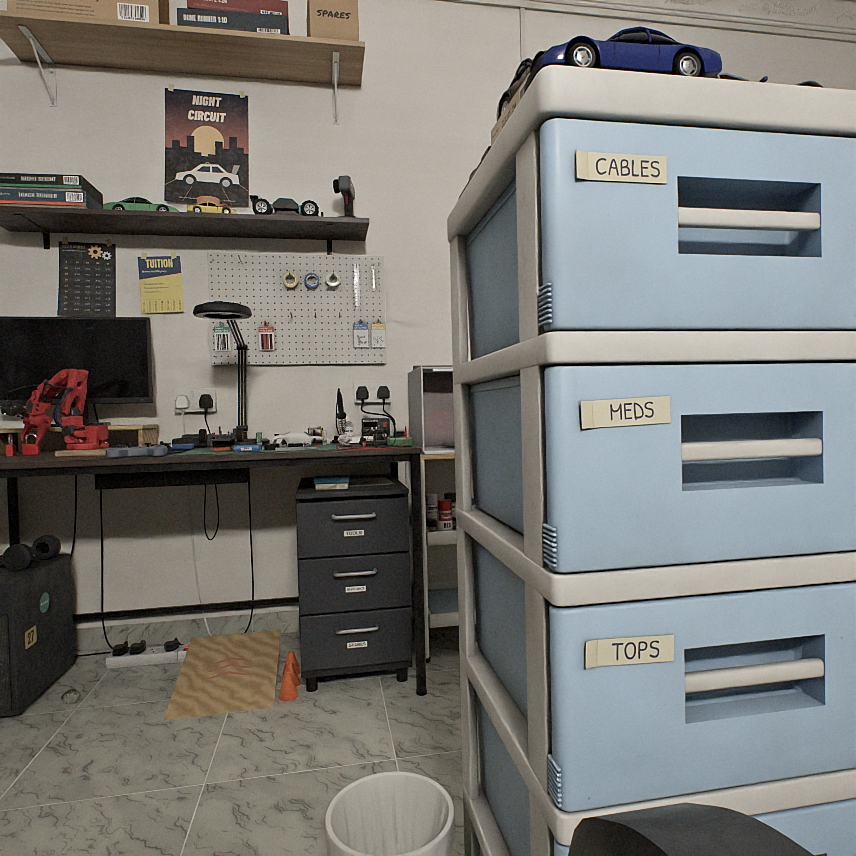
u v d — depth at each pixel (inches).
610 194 20.18
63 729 62.60
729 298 21.07
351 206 85.18
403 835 37.76
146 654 78.37
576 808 20.41
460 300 33.32
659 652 20.79
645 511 20.65
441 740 58.67
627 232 20.32
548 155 19.94
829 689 22.16
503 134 23.76
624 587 20.57
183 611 84.28
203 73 84.82
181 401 83.41
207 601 86.79
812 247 22.11
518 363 23.12
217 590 87.01
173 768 55.13
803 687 23.16
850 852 22.48
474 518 31.33
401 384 91.30
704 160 20.79
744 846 6.63
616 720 20.61
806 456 22.68
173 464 62.99
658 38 20.79
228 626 87.13
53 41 76.81
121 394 79.22
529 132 21.17
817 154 21.60
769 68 101.67
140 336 79.54
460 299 33.32
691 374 20.86
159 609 83.68
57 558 75.72
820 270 21.72
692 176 20.72
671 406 20.75
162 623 85.47
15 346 76.60
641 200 20.39
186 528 86.06
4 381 76.43
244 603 85.77
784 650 23.59
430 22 90.97
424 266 91.58
